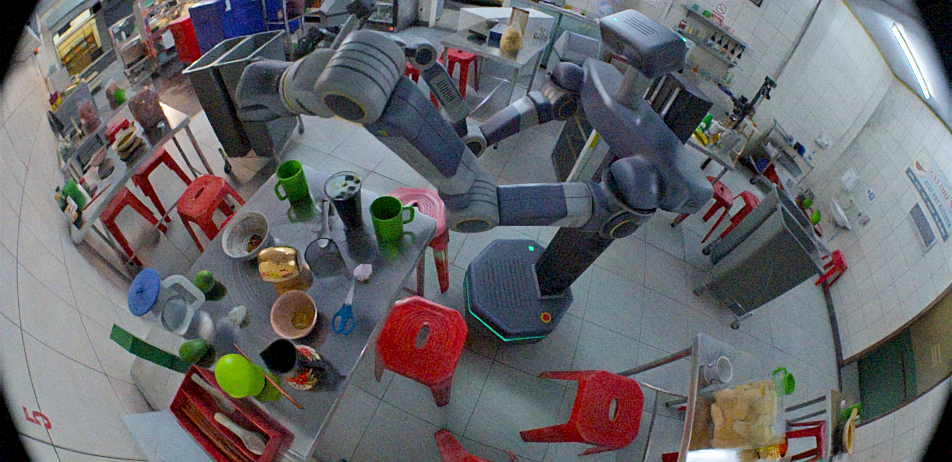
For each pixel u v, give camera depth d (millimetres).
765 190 3134
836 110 1807
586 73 681
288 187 735
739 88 2657
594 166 1732
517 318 1231
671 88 525
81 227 498
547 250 1234
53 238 289
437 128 302
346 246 738
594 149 1624
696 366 694
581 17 2728
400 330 931
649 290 1727
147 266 1168
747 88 2585
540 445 1137
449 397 1130
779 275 1194
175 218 1407
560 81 698
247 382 429
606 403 880
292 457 430
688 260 1947
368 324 635
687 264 1921
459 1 5371
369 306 660
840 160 2137
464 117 715
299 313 606
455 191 387
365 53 199
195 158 1729
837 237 2121
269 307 603
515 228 1828
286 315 588
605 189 536
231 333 542
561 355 1410
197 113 2061
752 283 1376
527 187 508
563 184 510
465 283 1419
